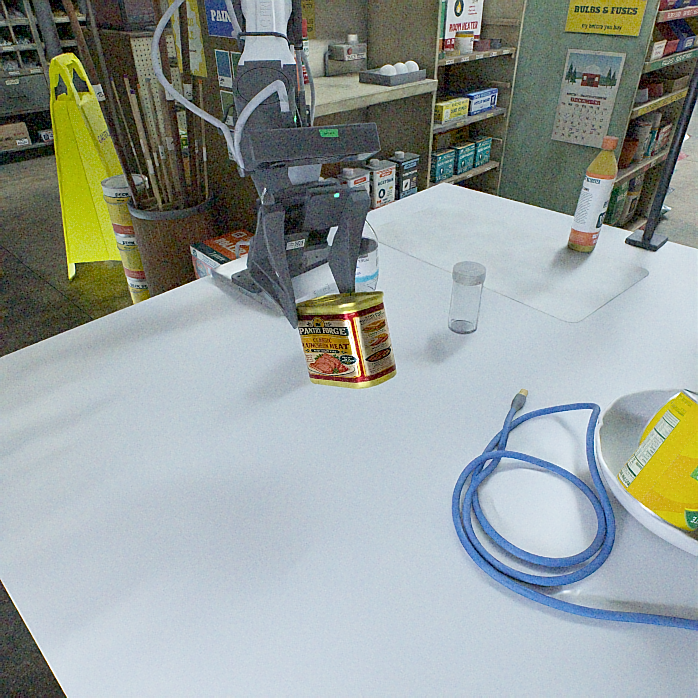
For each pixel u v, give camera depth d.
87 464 0.605
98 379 0.731
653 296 0.904
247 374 0.738
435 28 1.950
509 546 0.507
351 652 0.436
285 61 0.617
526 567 0.497
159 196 1.863
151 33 3.160
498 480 0.582
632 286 0.933
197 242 1.990
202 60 1.813
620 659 0.430
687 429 0.465
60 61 2.214
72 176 2.417
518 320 0.846
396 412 0.672
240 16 0.742
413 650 0.437
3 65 4.106
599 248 1.060
